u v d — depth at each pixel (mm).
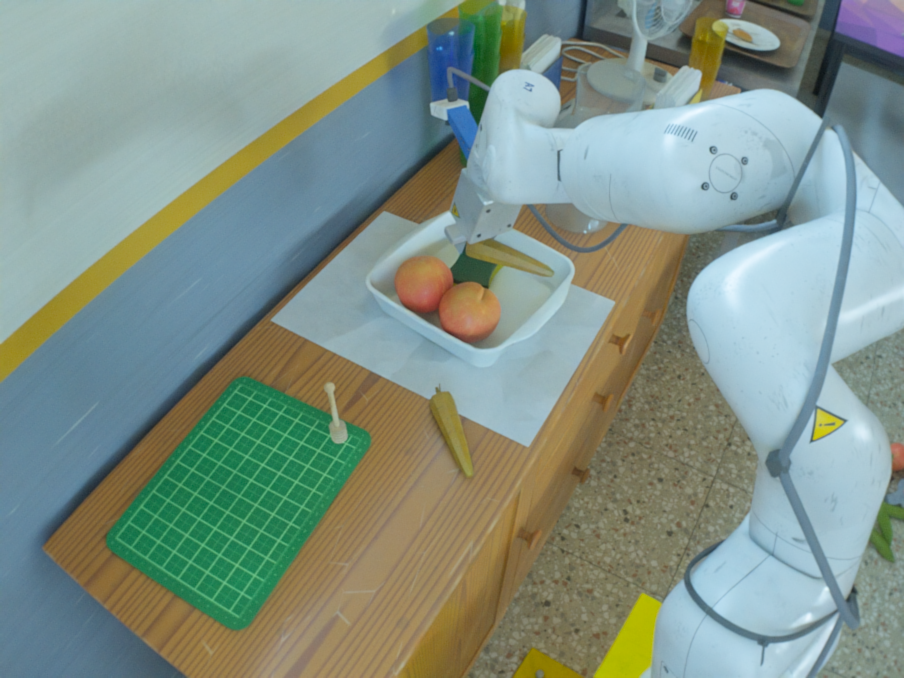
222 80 782
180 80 724
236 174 875
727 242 1952
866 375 2080
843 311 345
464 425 892
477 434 882
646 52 1699
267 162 920
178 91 729
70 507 815
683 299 2313
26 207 610
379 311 1026
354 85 1021
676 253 1758
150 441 869
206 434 874
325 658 687
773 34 1758
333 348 978
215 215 871
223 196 870
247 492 818
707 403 2017
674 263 1811
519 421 894
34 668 830
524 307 1025
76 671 923
